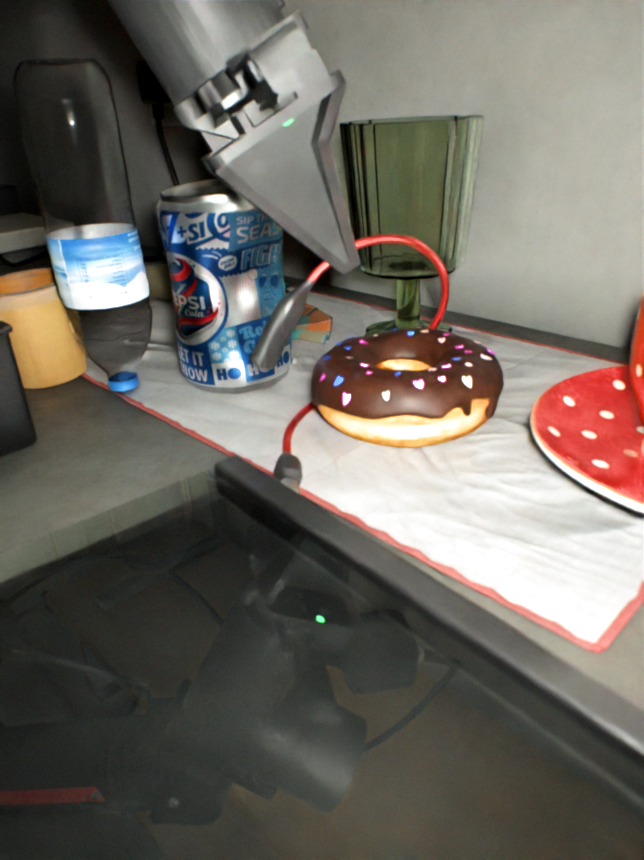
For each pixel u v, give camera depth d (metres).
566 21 0.397
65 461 0.333
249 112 0.247
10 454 0.342
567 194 0.433
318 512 0.232
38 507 0.295
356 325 0.504
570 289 0.453
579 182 0.424
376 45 0.498
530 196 0.451
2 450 0.337
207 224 0.347
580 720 0.155
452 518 0.270
